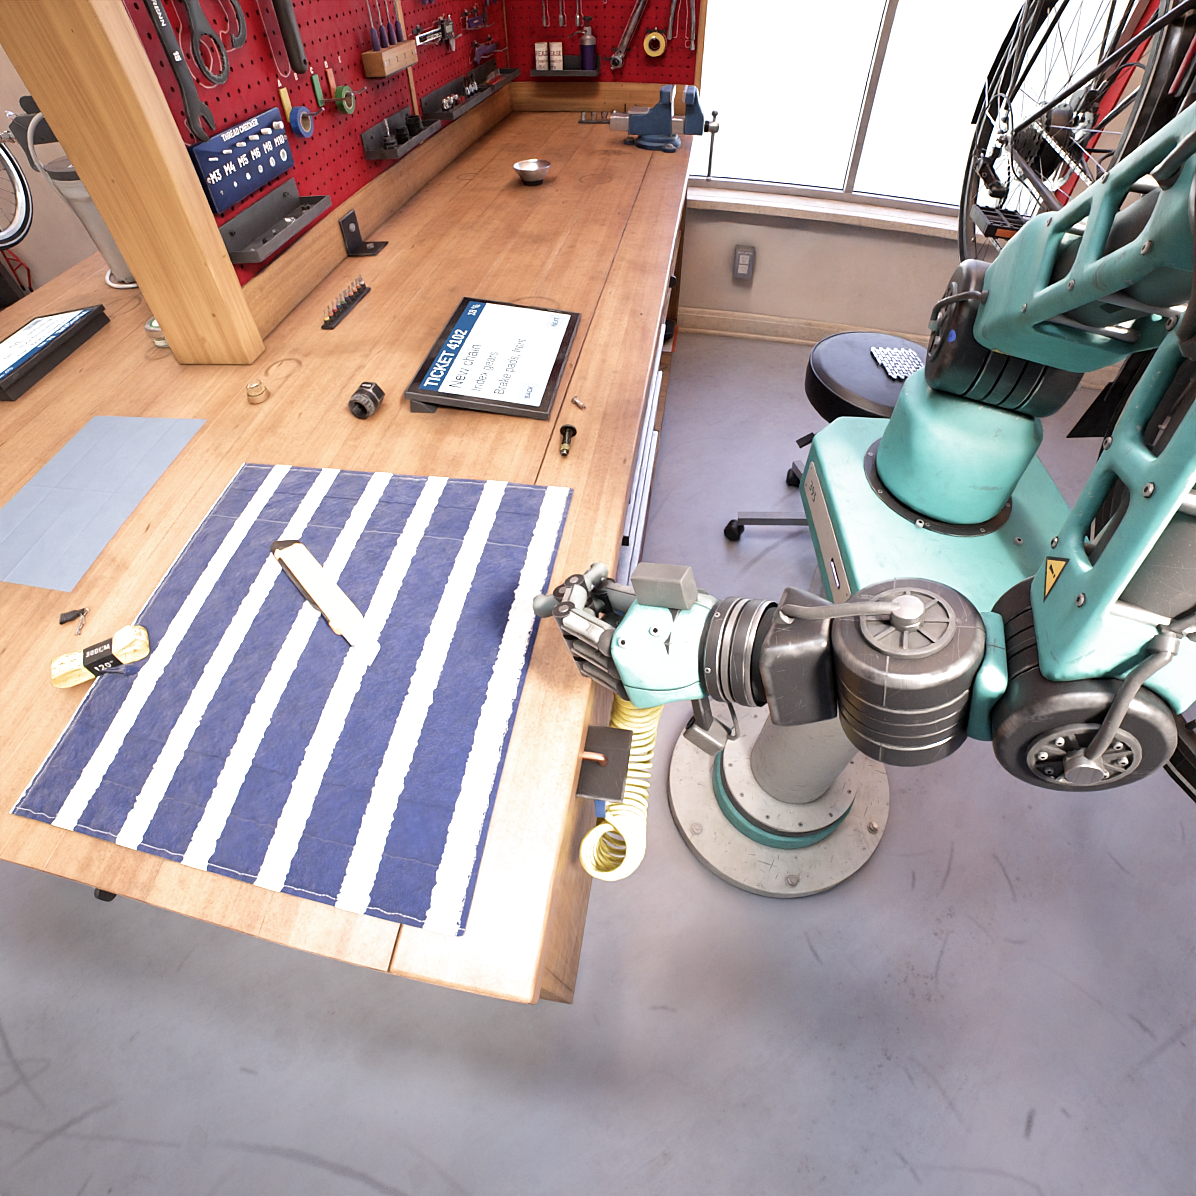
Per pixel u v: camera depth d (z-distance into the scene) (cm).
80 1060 95.8
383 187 114.6
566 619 37.3
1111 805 127.1
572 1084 97.4
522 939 39.1
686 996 107.0
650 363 81.8
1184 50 71.5
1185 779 61.0
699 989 107.7
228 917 39.0
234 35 69.9
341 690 50.7
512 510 63.9
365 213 110.1
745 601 33.9
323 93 90.0
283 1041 99.7
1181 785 61.8
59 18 51.6
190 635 54.0
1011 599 28.2
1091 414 67.6
